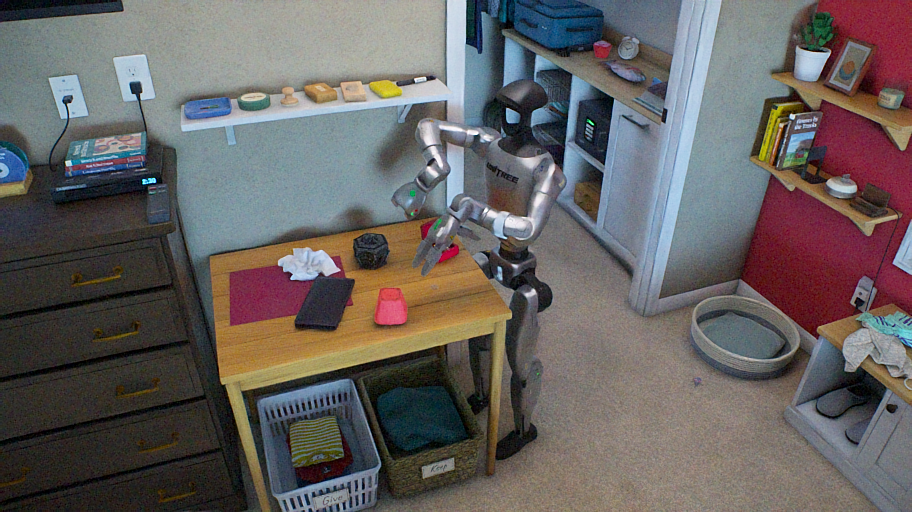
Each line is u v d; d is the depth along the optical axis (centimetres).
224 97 177.1
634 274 299.1
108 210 149.0
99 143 161.3
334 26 181.6
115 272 147.8
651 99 291.7
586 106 337.1
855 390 244.8
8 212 147.5
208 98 178.9
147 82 170.2
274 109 174.1
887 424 201.8
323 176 204.5
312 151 198.8
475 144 191.6
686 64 238.0
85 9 145.0
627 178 306.0
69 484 191.8
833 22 237.3
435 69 199.7
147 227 143.1
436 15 190.8
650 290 291.0
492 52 474.2
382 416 220.0
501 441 230.9
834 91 229.4
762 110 260.3
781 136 251.1
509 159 179.9
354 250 197.1
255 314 176.7
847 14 231.1
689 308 305.6
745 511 209.2
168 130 179.3
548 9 357.1
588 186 364.7
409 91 188.4
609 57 351.9
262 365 159.8
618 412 247.7
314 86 183.0
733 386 260.3
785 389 258.9
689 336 287.7
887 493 205.8
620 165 309.6
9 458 162.9
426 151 183.3
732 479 220.5
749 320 284.8
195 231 197.9
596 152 335.7
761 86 253.3
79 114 167.7
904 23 211.3
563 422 243.0
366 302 183.1
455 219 167.6
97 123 171.2
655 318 298.7
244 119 169.2
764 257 295.3
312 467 214.3
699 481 219.8
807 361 273.7
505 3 411.0
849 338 212.0
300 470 213.5
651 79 318.5
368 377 232.0
